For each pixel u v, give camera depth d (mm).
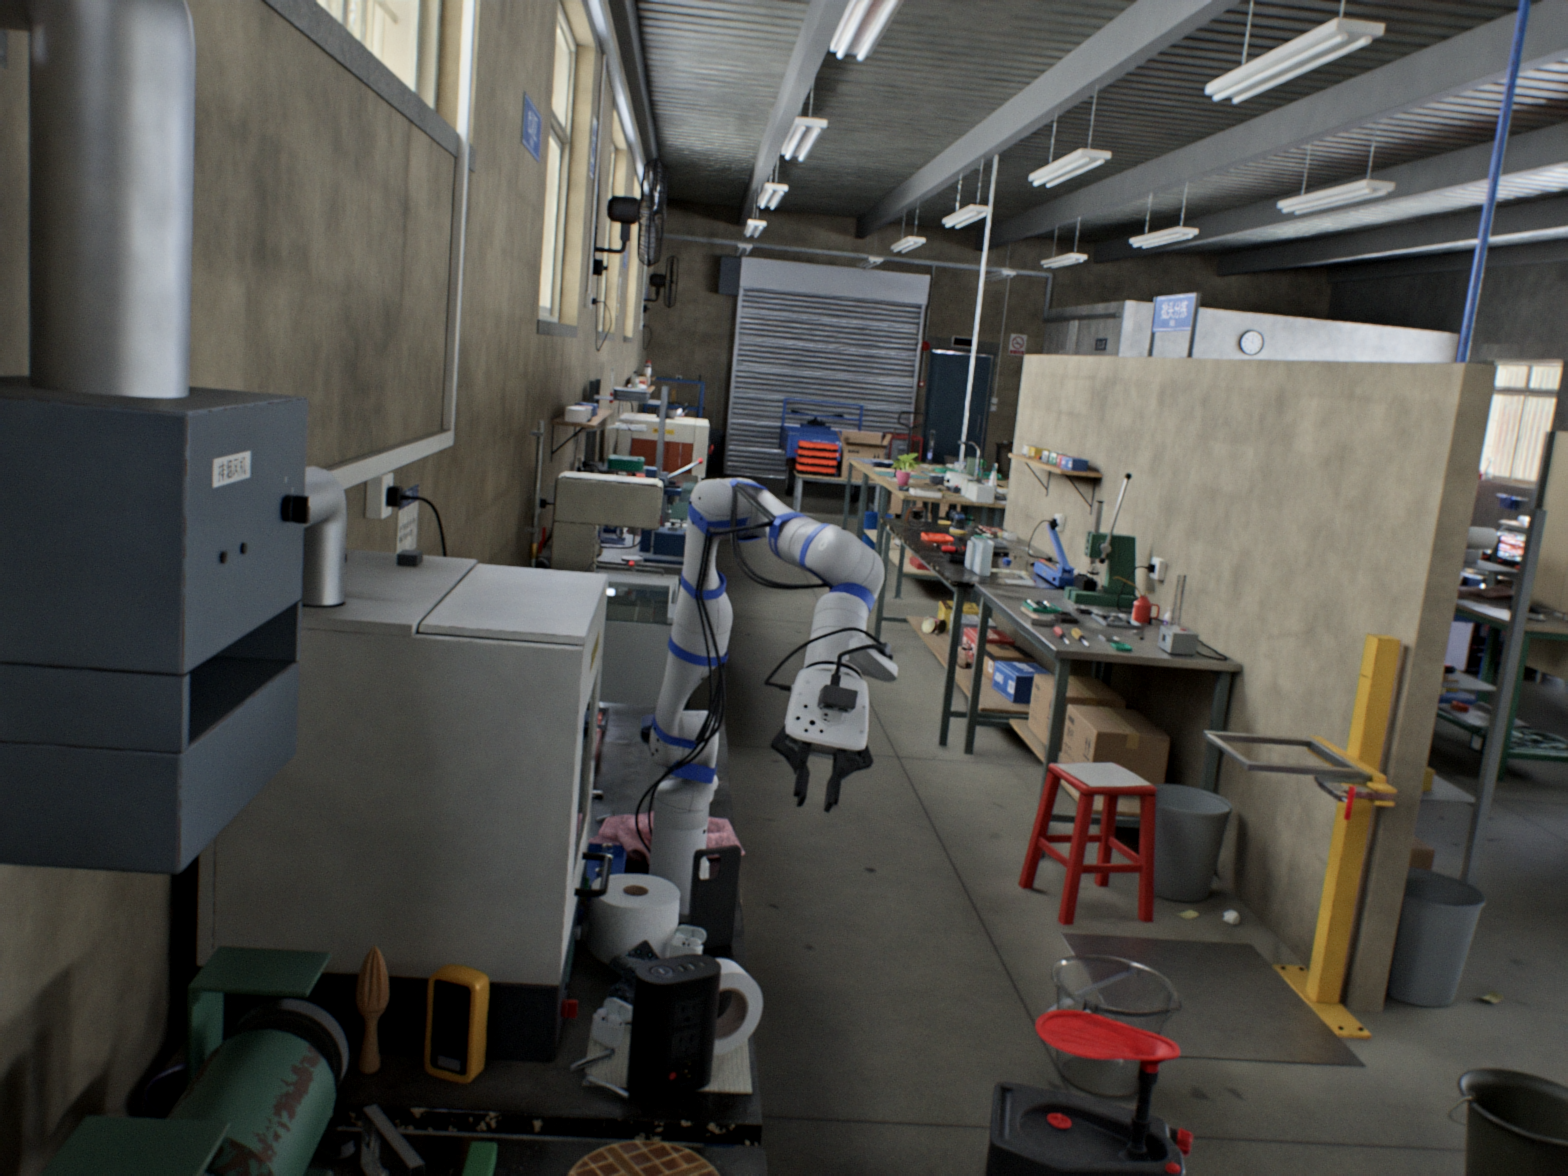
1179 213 15585
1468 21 7042
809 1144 3046
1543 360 14965
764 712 6699
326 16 2070
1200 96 9429
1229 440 5199
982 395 19995
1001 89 9784
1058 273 19697
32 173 1067
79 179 1047
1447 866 5363
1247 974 4160
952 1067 3444
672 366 19553
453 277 3311
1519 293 15437
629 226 7859
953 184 14946
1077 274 19718
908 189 14726
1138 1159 2850
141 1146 1089
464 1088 1696
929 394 19939
